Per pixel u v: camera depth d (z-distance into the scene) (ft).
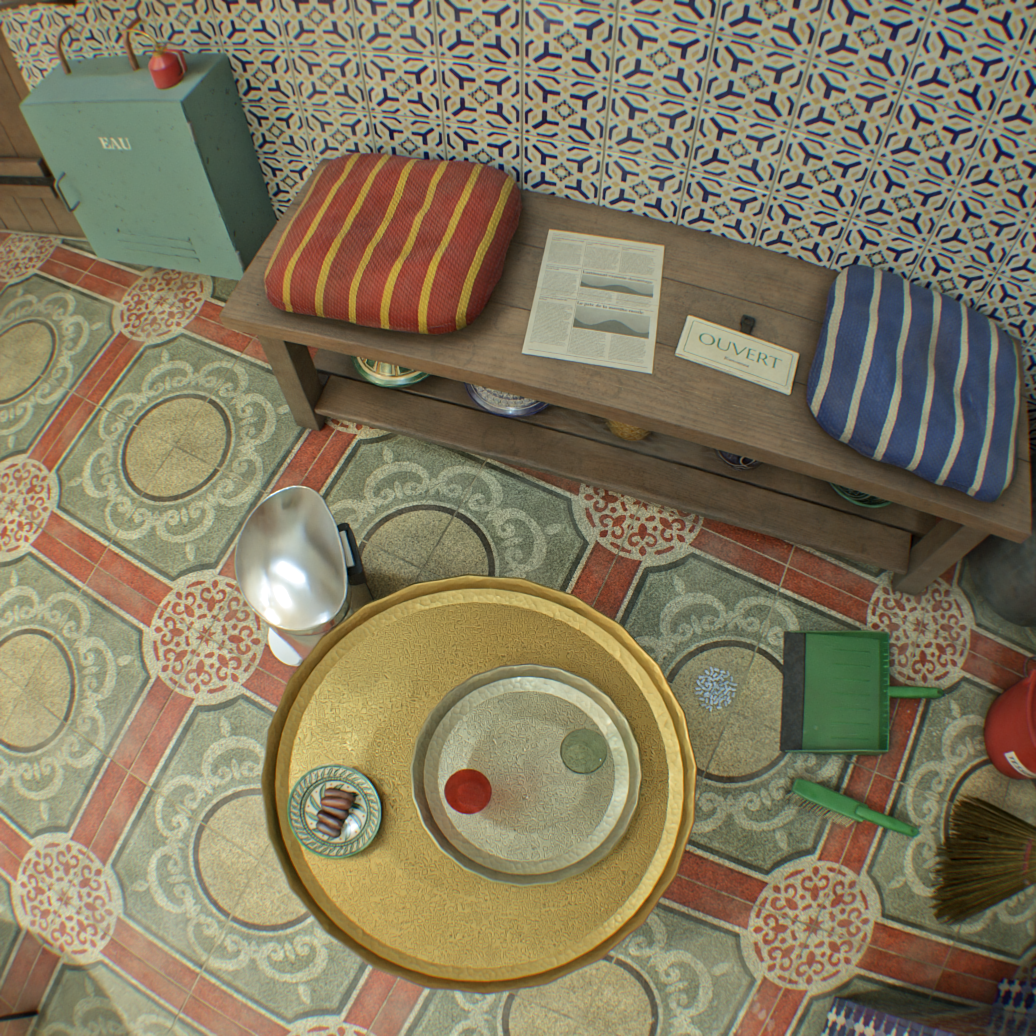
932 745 4.677
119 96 4.081
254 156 5.043
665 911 4.312
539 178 4.656
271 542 3.907
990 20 2.616
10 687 4.836
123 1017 3.914
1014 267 3.888
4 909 4.154
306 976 4.128
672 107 3.863
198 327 6.093
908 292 4.110
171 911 4.258
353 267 4.097
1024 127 3.049
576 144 4.330
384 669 3.616
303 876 3.198
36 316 6.236
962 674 4.871
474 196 4.269
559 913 3.155
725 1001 4.050
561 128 4.238
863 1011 3.542
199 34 4.080
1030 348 4.388
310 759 3.437
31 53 4.345
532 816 3.331
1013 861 3.653
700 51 3.471
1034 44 2.602
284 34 4.010
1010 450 3.725
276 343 4.711
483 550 5.281
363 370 5.336
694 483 5.166
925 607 5.086
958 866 4.133
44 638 4.996
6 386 5.918
